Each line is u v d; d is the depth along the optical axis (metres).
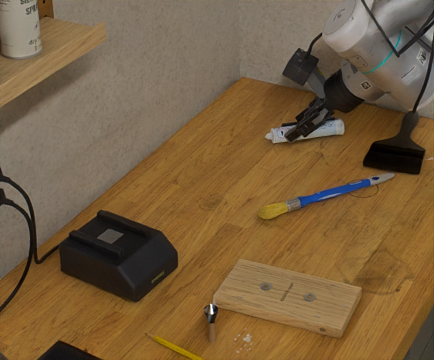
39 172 1.657
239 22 2.206
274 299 1.510
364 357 1.425
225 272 1.600
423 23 1.769
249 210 1.756
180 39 1.993
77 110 1.723
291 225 1.715
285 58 2.185
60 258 1.586
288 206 1.737
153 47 1.907
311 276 1.559
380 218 1.733
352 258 1.632
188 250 1.652
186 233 1.695
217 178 1.850
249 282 1.546
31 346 1.447
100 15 1.735
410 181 1.839
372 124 2.030
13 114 1.572
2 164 1.569
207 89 2.129
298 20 2.136
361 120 2.045
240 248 1.657
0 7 1.400
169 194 1.802
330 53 2.130
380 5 1.666
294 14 2.135
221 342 1.453
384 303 1.530
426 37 1.768
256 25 2.188
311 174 1.861
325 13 2.101
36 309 1.520
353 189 1.803
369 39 1.673
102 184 1.832
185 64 2.027
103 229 1.606
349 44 1.675
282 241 1.674
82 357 1.424
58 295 1.549
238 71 2.245
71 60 1.457
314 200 1.765
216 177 1.853
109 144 1.830
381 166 1.868
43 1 1.555
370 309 1.518
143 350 1.439
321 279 1.552
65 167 1.720
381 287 1.565
